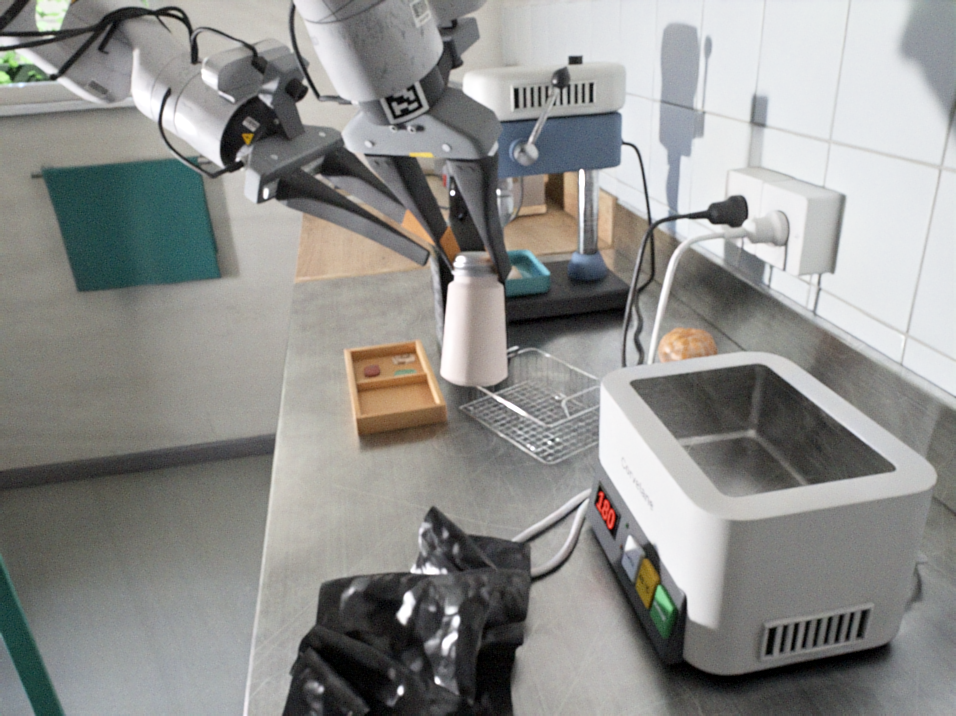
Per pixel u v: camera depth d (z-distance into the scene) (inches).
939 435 25.18
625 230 51.61
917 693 18.70
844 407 21.26
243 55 23.59
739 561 17.47
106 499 90.94
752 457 23.89
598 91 39.13
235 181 84.43
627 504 22.23
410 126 19.33
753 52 34.52
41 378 89.40
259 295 90.22
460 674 18.62
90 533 84.89
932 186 24.98
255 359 93.41
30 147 79.23
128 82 27.18
